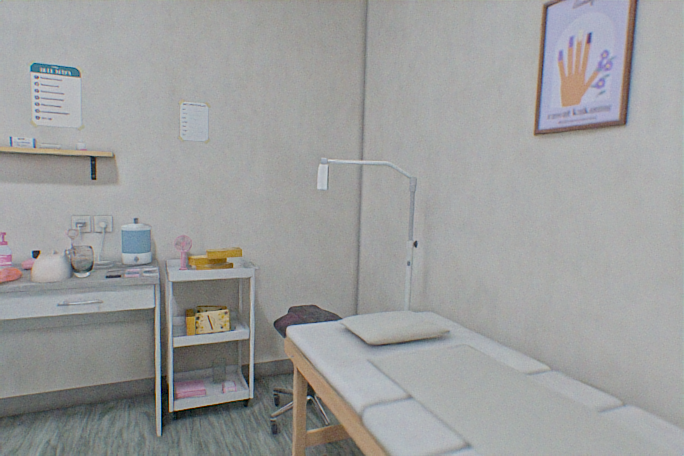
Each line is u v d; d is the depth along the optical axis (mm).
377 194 2716
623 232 1312
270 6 2566
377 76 2695
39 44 2143
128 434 2118
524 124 1651
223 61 2493
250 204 2639
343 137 2836
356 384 1253
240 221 2625
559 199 1515
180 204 2480
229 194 2583
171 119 2416
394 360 1419
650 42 1234
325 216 2843
